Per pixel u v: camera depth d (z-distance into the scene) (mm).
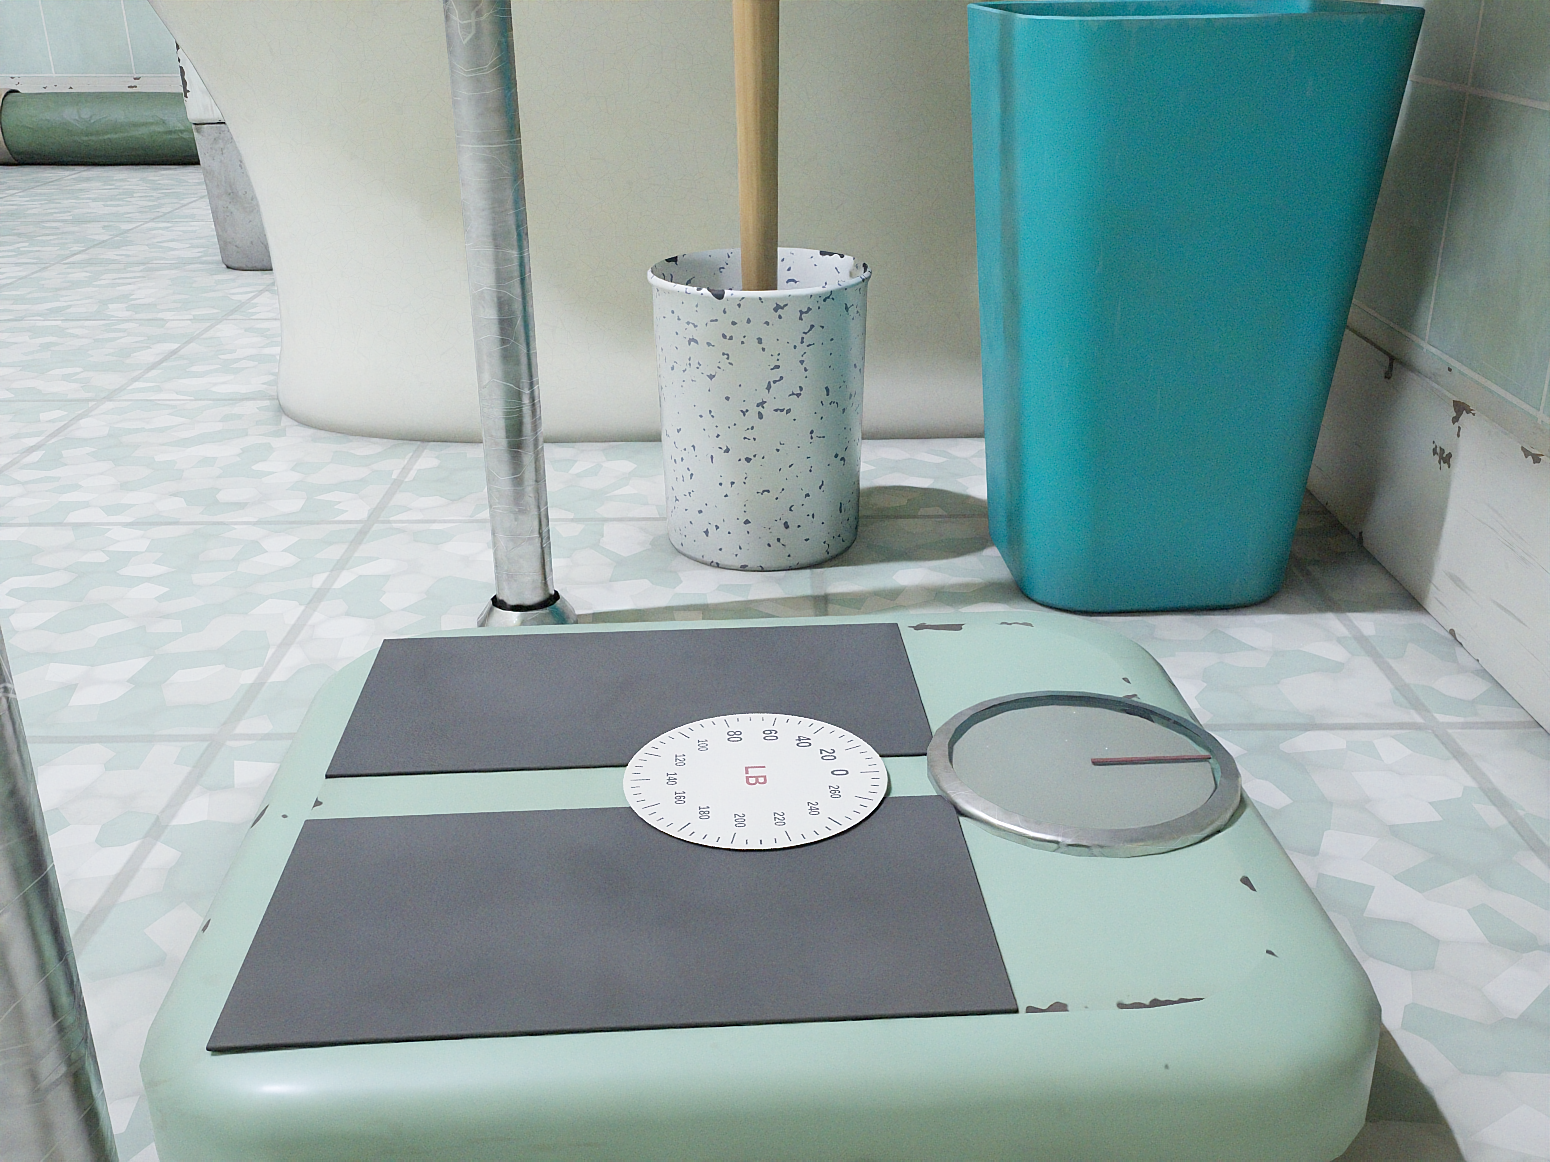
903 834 408
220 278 1352
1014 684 493
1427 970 439
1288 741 563
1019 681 495
